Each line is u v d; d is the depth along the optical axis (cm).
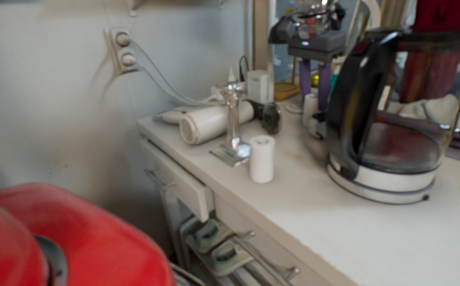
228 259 82.7
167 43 74.1
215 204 51.4
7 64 52.6
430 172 33.3
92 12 59.2
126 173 80.6
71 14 56.7
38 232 24.0
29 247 17.4
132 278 19.5
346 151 32.0
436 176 40.6
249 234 42.5
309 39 48.5
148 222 94.3
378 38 26.7
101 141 71.6
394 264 27.7
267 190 40.5
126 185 82.2
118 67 66.8
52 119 61.6
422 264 27.4
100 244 22.4
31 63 55.2
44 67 56.9
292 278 38.2
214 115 54.2
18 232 17.2
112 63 66.1
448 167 42.4
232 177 44.4
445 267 27.0
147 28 68.8
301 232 32.5
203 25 79.9
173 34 74.4
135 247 22.2
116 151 75.7
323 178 42.3
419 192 34.5
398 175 33.3
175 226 92.6
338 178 39.8
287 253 36.7
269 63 94.4
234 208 45.1
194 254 115.0
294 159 48.2
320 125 60.8
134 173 82.6
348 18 64.1
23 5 51.1
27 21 52.3
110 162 75.6
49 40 55.8
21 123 57.8
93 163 72.3
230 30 87.6
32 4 51.9
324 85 52.5
